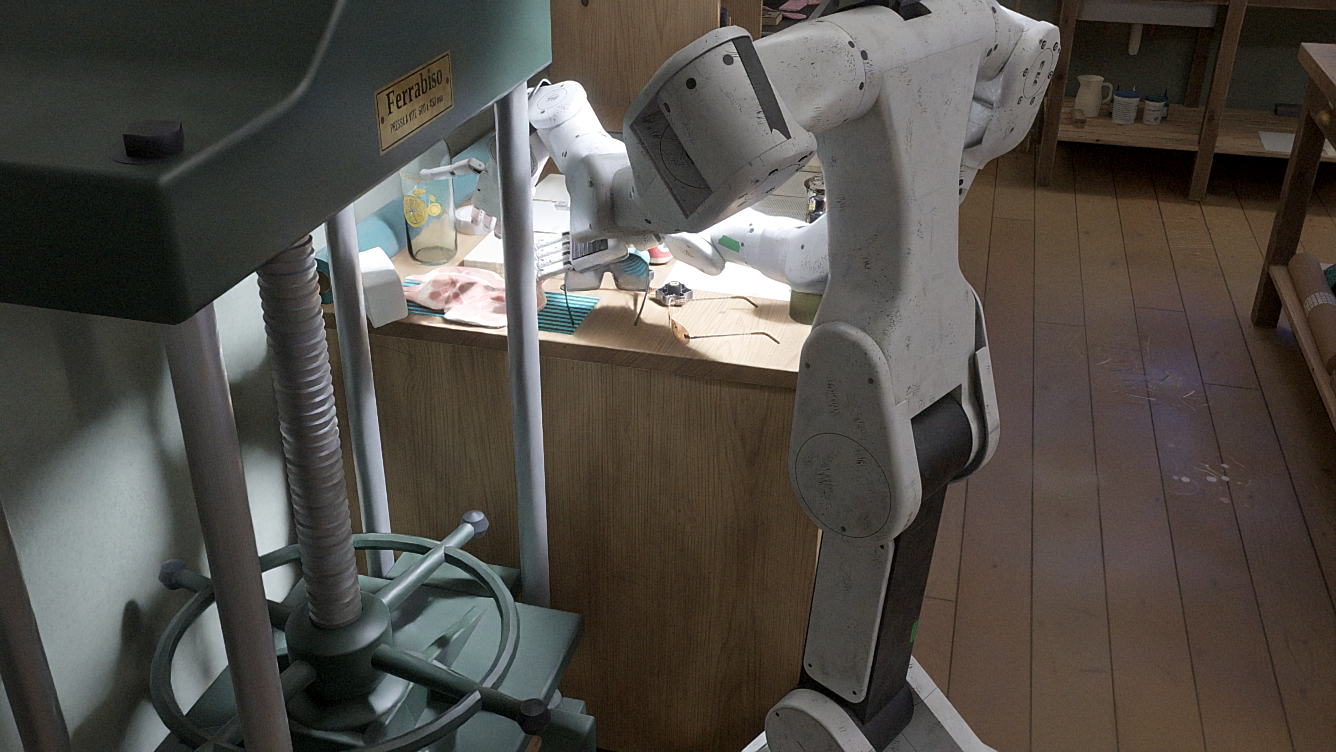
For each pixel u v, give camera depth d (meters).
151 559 1.751
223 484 1.018
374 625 1.549
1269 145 4.993
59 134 0.933
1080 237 4.692
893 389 1.311
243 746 1.583
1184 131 5.159
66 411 1.545
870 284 1.318
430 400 1.983
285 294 1.331
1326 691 2.504
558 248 1.879
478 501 2.050
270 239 0.994
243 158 0.944
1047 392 3.610
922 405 1.366
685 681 2.109
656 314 1.941
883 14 1.205
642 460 1.929
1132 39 5.111
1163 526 3.013
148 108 0.983
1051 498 3.119
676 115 1.132
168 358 0.969
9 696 1.212
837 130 1.248
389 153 1.175
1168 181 5.266
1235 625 2.685
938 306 1.347
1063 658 2.588
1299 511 3.073
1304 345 3.412
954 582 2.814
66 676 1.607
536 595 1.897
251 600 1.077
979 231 4.742
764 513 1.914
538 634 1.809
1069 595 2.774
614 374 1.872
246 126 0.951
